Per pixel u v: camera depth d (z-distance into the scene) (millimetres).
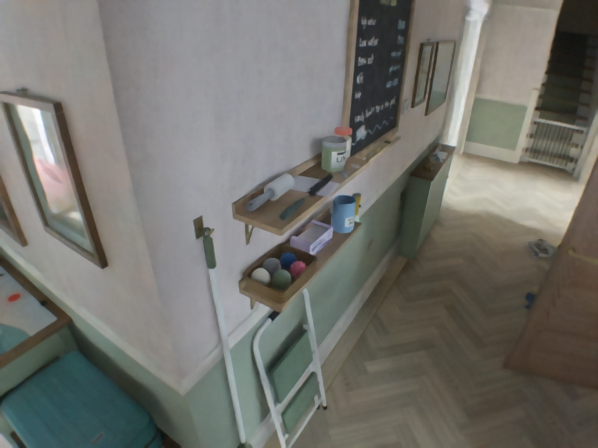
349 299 2413
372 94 1667
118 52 606
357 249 2226
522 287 2905
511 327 2515
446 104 3495
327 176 1206
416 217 3039
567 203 4324
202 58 774
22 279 1680
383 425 1893
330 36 1212
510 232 3679
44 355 1444
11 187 1218
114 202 794
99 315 1234
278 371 1505
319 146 1383
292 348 1589
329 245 1407
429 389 2087
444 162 3131
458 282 2964
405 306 2714
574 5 6132
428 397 2040
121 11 585
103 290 1091
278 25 959
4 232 1587
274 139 1109
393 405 1999
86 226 891
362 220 2139
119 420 1169
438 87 2906
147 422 1176
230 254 1087
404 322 2570
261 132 1042
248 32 870
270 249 1289
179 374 1039
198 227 924
